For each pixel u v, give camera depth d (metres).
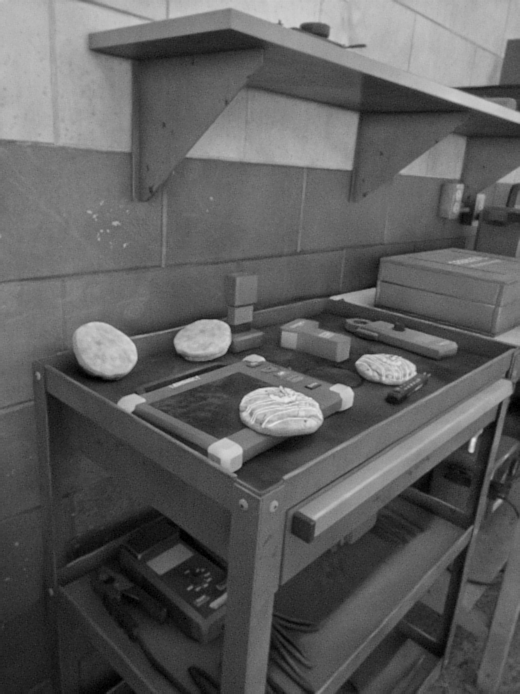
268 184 1.154
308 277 1.347
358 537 1.110
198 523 0.650
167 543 0.983
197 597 0.874
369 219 1.484
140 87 0.865
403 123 1.264
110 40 0.755
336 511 0.590
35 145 0.779
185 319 1.078
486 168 1.783
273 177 1.160
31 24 0.730
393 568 1.043
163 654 0.826
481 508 1.130
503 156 1.741
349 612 0.931
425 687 1.188
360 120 1.327
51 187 0.810
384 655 1.280
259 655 0.583
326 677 0.808
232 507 0.536
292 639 0.859
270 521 0.529
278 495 0.527
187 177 0.990
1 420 0.847
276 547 0.550
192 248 1.044
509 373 1.022
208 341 0.944
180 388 0.745
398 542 1.115
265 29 0.646
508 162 1.734
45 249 0.828
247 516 0.523
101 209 0.880
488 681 1.329
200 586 0.897
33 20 0.730
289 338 1.025
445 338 1.129
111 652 0.797
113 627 0.867
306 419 0.644
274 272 1.244
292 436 0.698
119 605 0.863
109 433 0.757
